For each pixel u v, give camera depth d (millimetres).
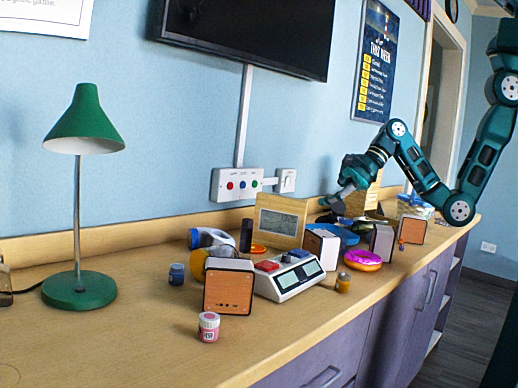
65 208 824
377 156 942
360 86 1710
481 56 3340
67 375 455
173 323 643
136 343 566
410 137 957
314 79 1340
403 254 1182
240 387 533
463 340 2356
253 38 1064
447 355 2168
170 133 1009
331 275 951
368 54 1713
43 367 456
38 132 739
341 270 993
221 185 1142
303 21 1217
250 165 1278
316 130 1533
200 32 920
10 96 672
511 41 761
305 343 657
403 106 2200
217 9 942
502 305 2948
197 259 824
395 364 1346
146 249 976
